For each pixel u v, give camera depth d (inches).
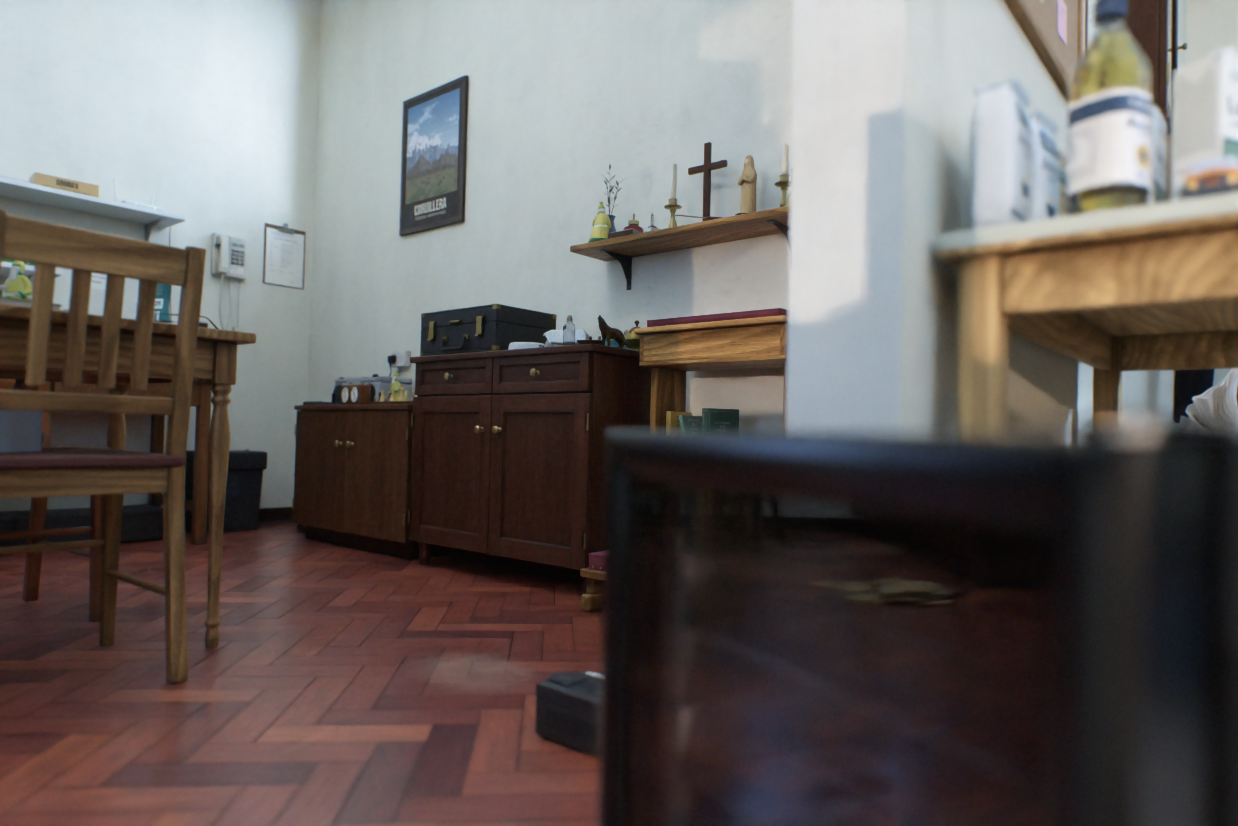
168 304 78.24
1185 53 139.18
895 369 37.13
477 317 111.63
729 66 106.24
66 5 139.66
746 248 103.59
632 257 115.98
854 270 38.60
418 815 42.08
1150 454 11.53
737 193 104.76
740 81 105.05
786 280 99.68
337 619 84.65
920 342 38.97
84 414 141.95
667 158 112.45
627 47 117.97
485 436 109.22
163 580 103.40
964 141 44.18
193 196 155.98
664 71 113.33
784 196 96.66
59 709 56.29
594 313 120.44
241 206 163.14
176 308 153.65
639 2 116.77
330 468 137.13
